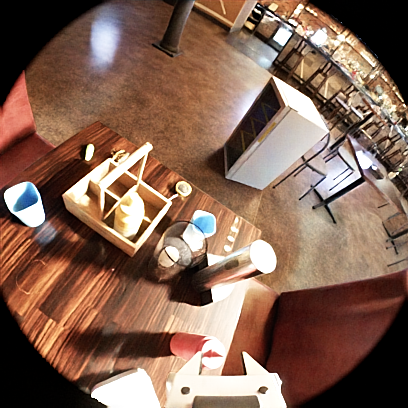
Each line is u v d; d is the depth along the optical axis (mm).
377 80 6344
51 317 350
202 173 1826
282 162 1715
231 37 5022
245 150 1661
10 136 699
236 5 4673
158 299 463
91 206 495
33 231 411
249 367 141
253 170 1813
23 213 345
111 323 396
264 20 6160
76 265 422
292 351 702
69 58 1854
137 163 635
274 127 1427
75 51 1955
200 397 84
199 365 150
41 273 381
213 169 1919
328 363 555
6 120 640
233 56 4080
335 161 3521
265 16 6052
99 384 315
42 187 467
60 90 1590
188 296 497
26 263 375
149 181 620
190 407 88
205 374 418
